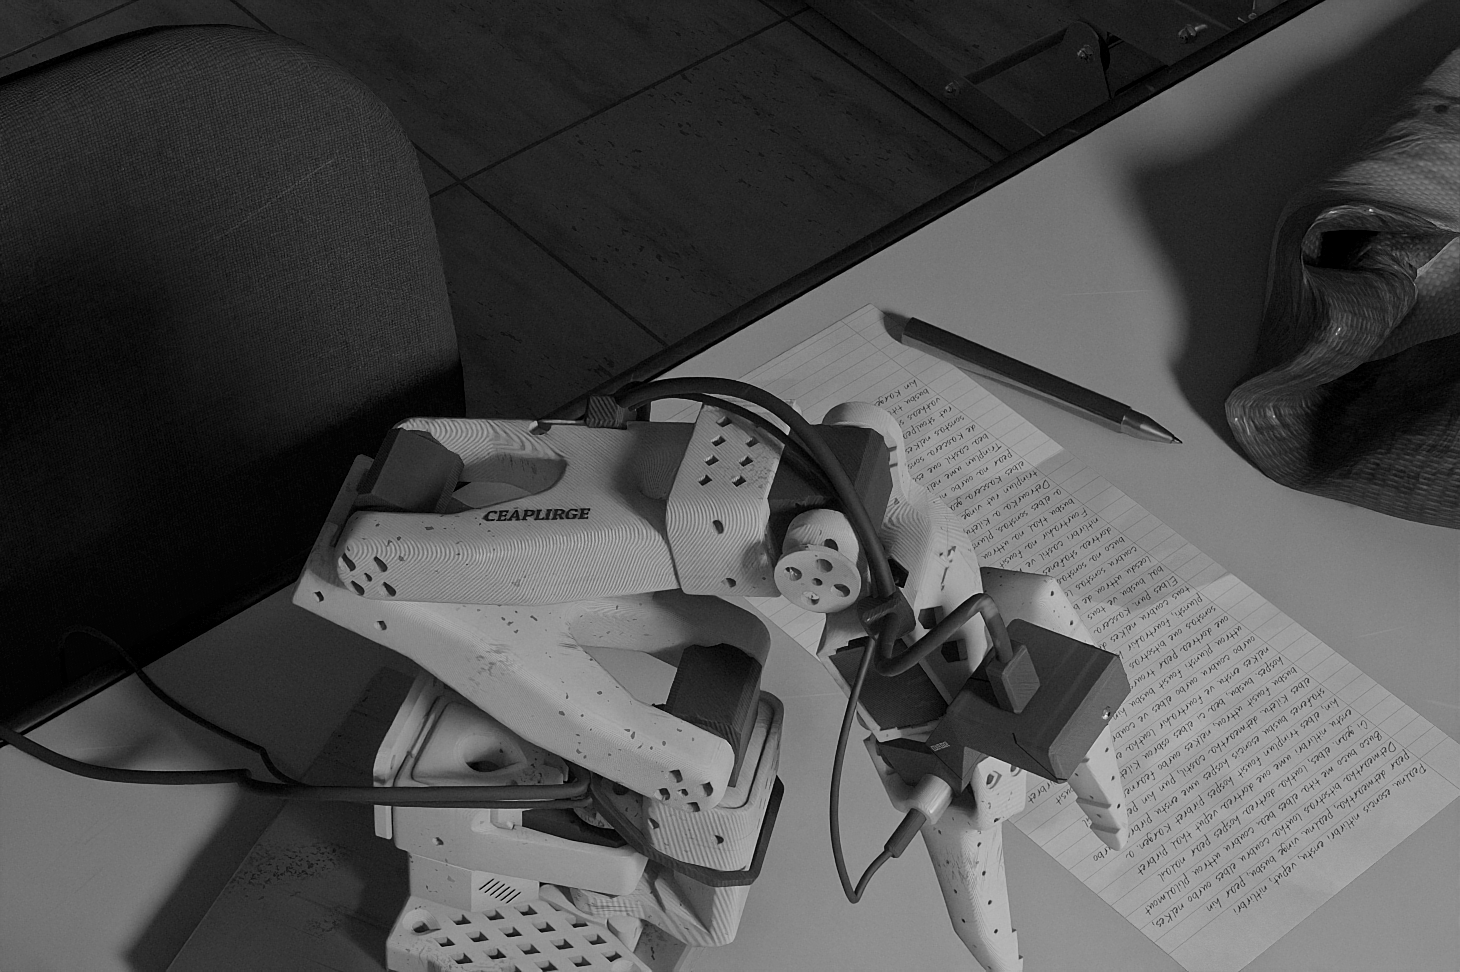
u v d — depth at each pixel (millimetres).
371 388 1336
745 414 873
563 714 916
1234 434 1236
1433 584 1199
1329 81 1426
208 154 1232
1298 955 1067
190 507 1309
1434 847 1105
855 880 1079
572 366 2349
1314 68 1432
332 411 1331
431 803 970
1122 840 957
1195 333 1295
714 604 960
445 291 1337
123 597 1309
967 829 901
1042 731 820
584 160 2526
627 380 1254
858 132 2574
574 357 2356
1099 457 1238
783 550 859
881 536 892
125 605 1312
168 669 1129
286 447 1326
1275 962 1065
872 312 1292
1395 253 1236
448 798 959
